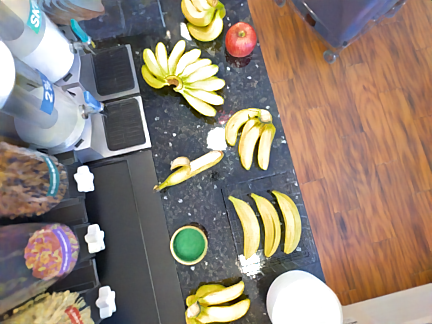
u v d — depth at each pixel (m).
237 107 0.855
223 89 0.863
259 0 1.877
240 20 0.894
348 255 1.652
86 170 0.635
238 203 0.778
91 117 0.842
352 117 1.766
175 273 0.779
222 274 0.789
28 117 0.564
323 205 1.692
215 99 0.808
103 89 0.850
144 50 0.806
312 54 1.824
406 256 1.650
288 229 0.773
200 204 0.816
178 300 0.770
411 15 1.860
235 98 0.859
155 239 0.792
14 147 0.449
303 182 1.711
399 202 1.693
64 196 0.595
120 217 0.797
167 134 0.844
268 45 1.833
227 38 0.822
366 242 1.662
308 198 1.698
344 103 1.778
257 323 0.771
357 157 1.731
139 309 0.764
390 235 1.667
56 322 0.450
